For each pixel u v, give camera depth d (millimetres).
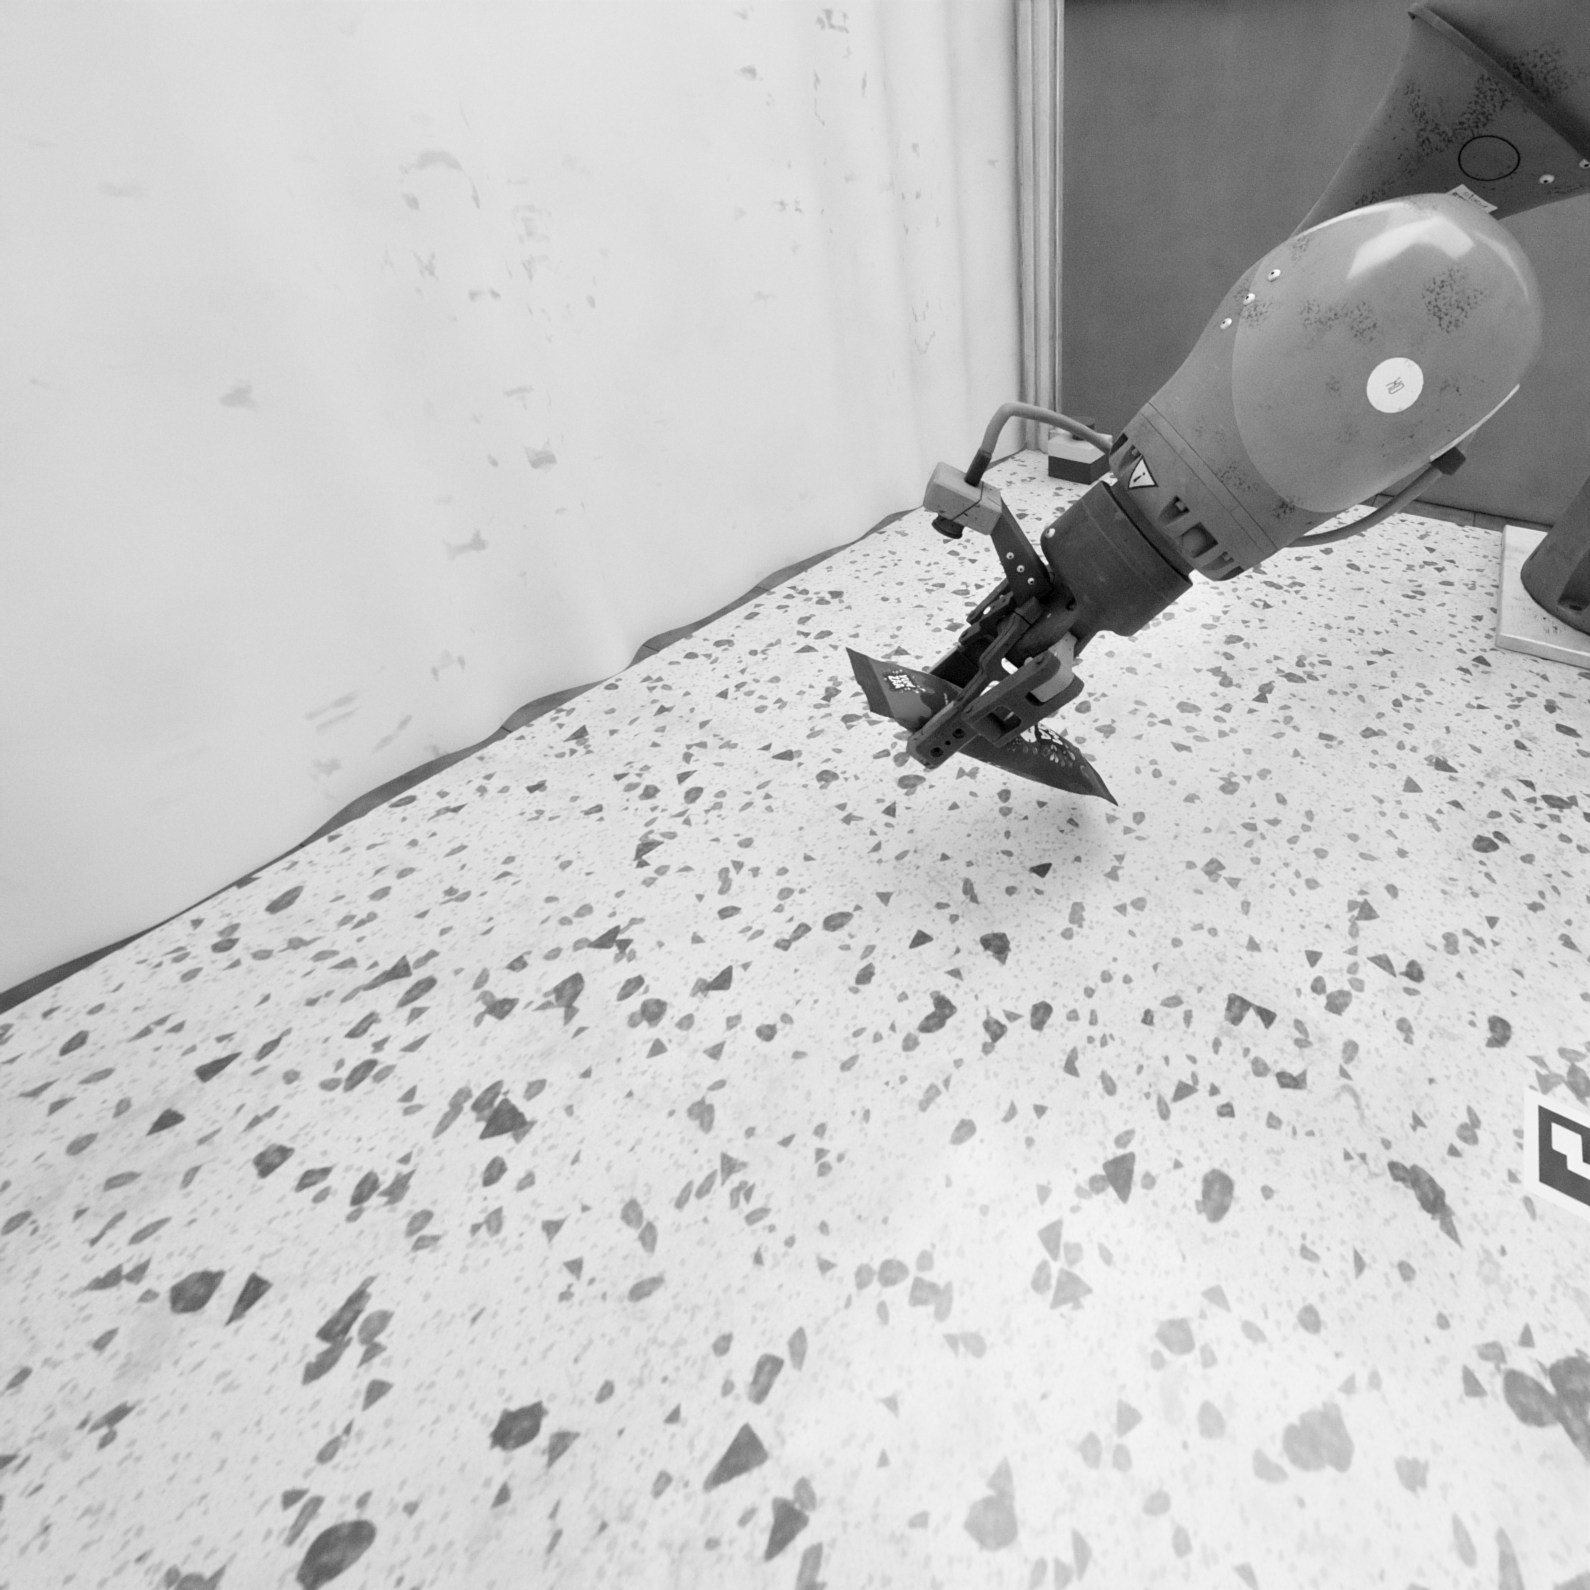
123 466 393
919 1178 335
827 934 438
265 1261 305
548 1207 322
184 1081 362
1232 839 508
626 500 646
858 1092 365
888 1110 358
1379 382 322
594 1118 352
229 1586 236
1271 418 335
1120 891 469
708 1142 345
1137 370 3656
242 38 397
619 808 518
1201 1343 290
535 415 549
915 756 401
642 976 413
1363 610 775
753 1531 248
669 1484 256
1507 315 319
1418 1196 333
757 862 482
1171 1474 261
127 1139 340
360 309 465
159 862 429
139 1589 235
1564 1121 361
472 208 490
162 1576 237
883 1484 257
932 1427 269
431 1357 282
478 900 453
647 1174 334
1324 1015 404
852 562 840
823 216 740
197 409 414
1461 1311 300
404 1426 266
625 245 585
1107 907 459
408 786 1707
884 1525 250
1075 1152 345
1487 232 316
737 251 680
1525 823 526
